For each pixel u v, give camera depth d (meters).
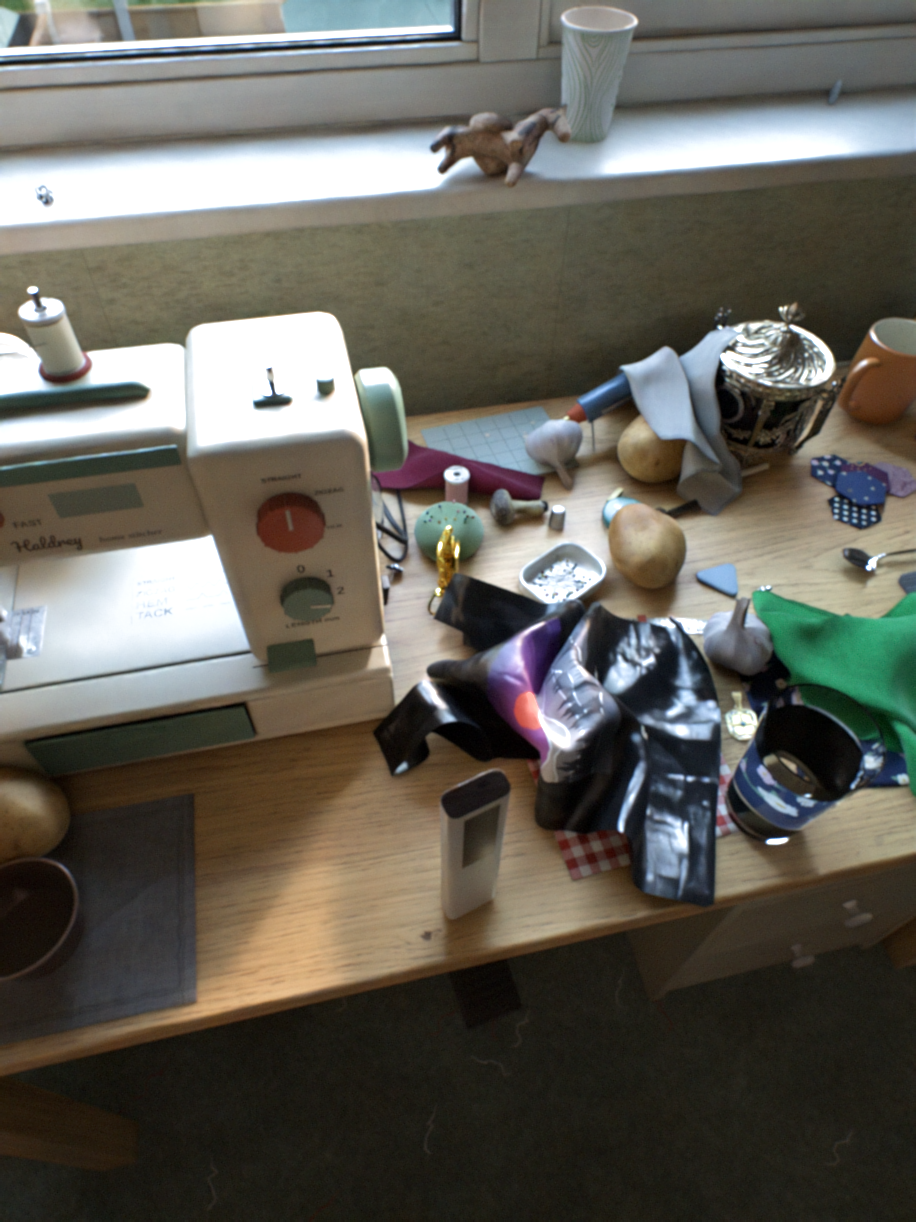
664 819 0.605
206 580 0.655
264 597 0.537
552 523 0.800
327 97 0.882
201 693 0.587
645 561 0.712
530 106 0.936
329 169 0.838
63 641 0.614
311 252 0.863
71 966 0.536
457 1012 1.195
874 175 0.906
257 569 0.515
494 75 0.902
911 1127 1.112
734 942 1.003
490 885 0.540
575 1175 1.072
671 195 0.872
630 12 0.899
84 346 0.889
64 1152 0.895
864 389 0.886
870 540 0.801
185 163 0.841
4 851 0.539
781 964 1.245
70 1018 0.516
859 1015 1.201
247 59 0.844
